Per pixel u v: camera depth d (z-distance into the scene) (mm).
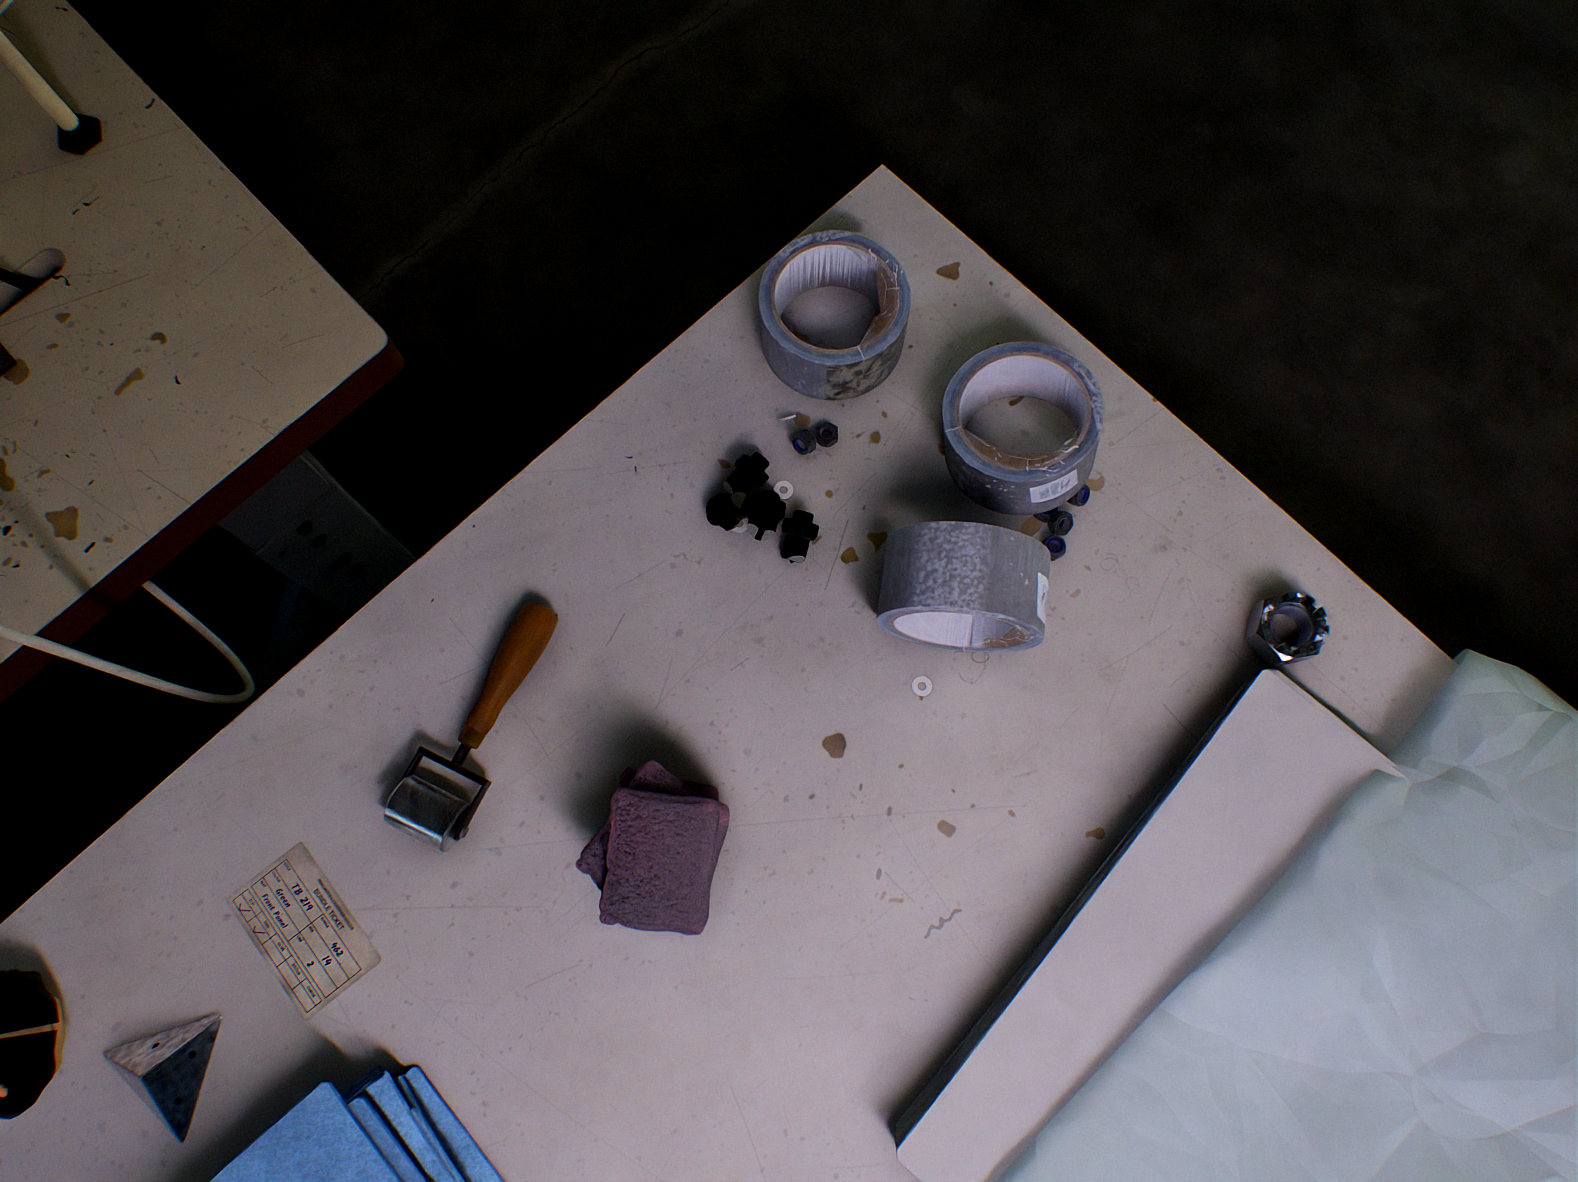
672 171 1780
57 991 717
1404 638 794
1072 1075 673
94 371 841
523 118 1806
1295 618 789
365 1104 654
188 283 863
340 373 843
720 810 684
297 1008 716
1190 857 710
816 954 730
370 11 1865
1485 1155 653
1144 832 714
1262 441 1660
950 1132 664
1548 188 1794
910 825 754
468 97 1817
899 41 1857
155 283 863
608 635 788
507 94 1819
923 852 749
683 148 1792
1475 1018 674
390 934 730
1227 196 1780
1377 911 686
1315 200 1780
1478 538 1621
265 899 734
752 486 808
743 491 804
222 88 1819
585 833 750
